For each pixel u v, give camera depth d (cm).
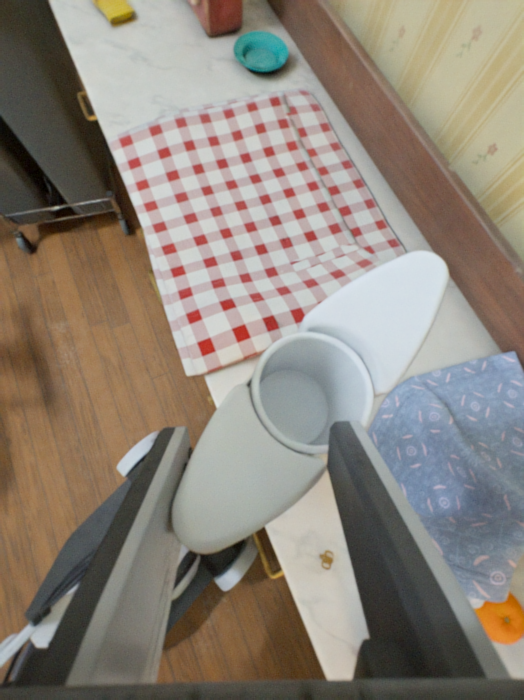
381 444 44.6
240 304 46.5
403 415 45.9
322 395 15.7
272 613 113.7
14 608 109.8
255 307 46.4
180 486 7.6
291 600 115.1
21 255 148.4
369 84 54.0
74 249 151.0
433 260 10.0
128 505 6.4
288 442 10.0
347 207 55.4
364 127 58.7
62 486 121.4
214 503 7.5
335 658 37.6
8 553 114.2
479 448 44.5
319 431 15.1
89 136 121.3
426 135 49.3
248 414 9.5
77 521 118.3
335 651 37.8
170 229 51.9
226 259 50.7
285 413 15.5
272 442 9.2
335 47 57.9
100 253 151.2
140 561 5.6
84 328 140.0
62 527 117.5
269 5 71.5
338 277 48.4
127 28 66.6
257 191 55.1
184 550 66.1
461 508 40.4
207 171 55.4
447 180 47.4
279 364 14.3
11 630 108.0
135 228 156.3
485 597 31.2
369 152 59.9
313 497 42.5
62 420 128.3
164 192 53.9
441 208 50.2
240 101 58.5
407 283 10.1
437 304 9.9
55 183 125.1
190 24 68.2
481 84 42.9
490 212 48.2
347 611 39.0
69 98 105.7
